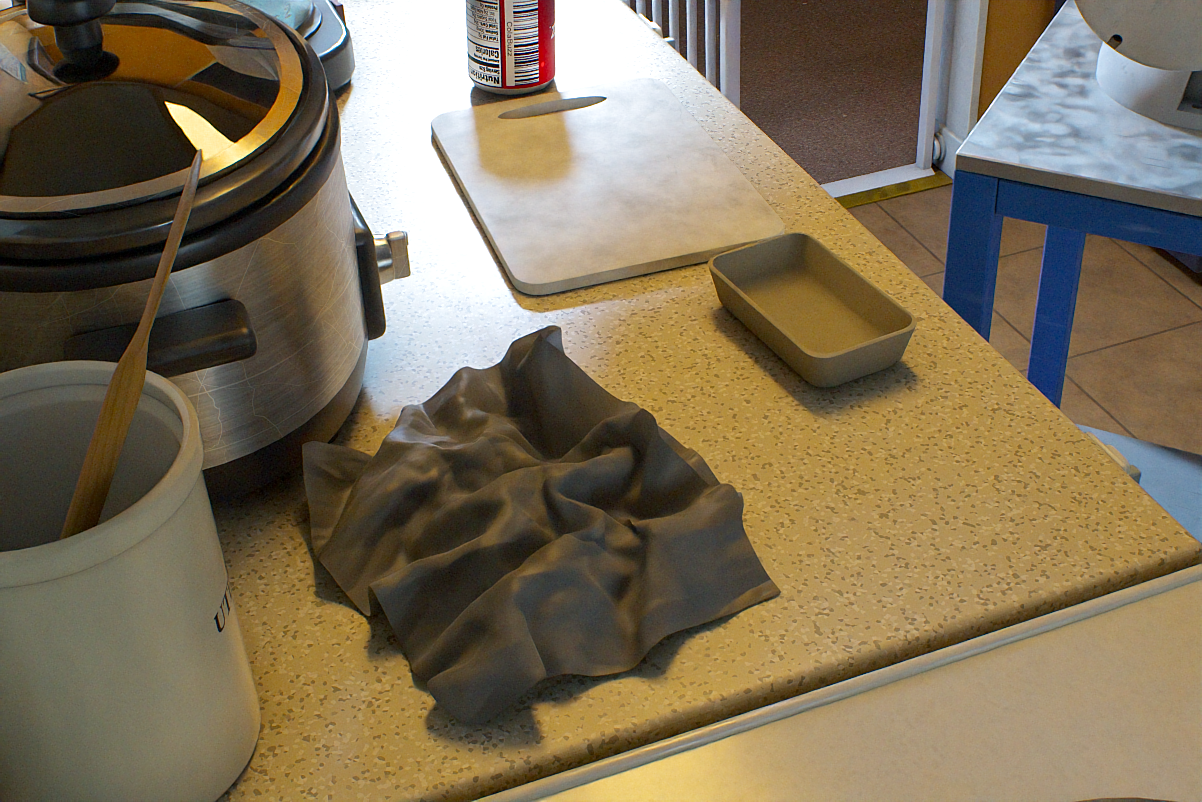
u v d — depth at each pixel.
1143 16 1.111
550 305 0.970
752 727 0.690
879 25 3.566
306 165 0.773
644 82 1.201
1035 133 1.323
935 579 0.758
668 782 0.668
